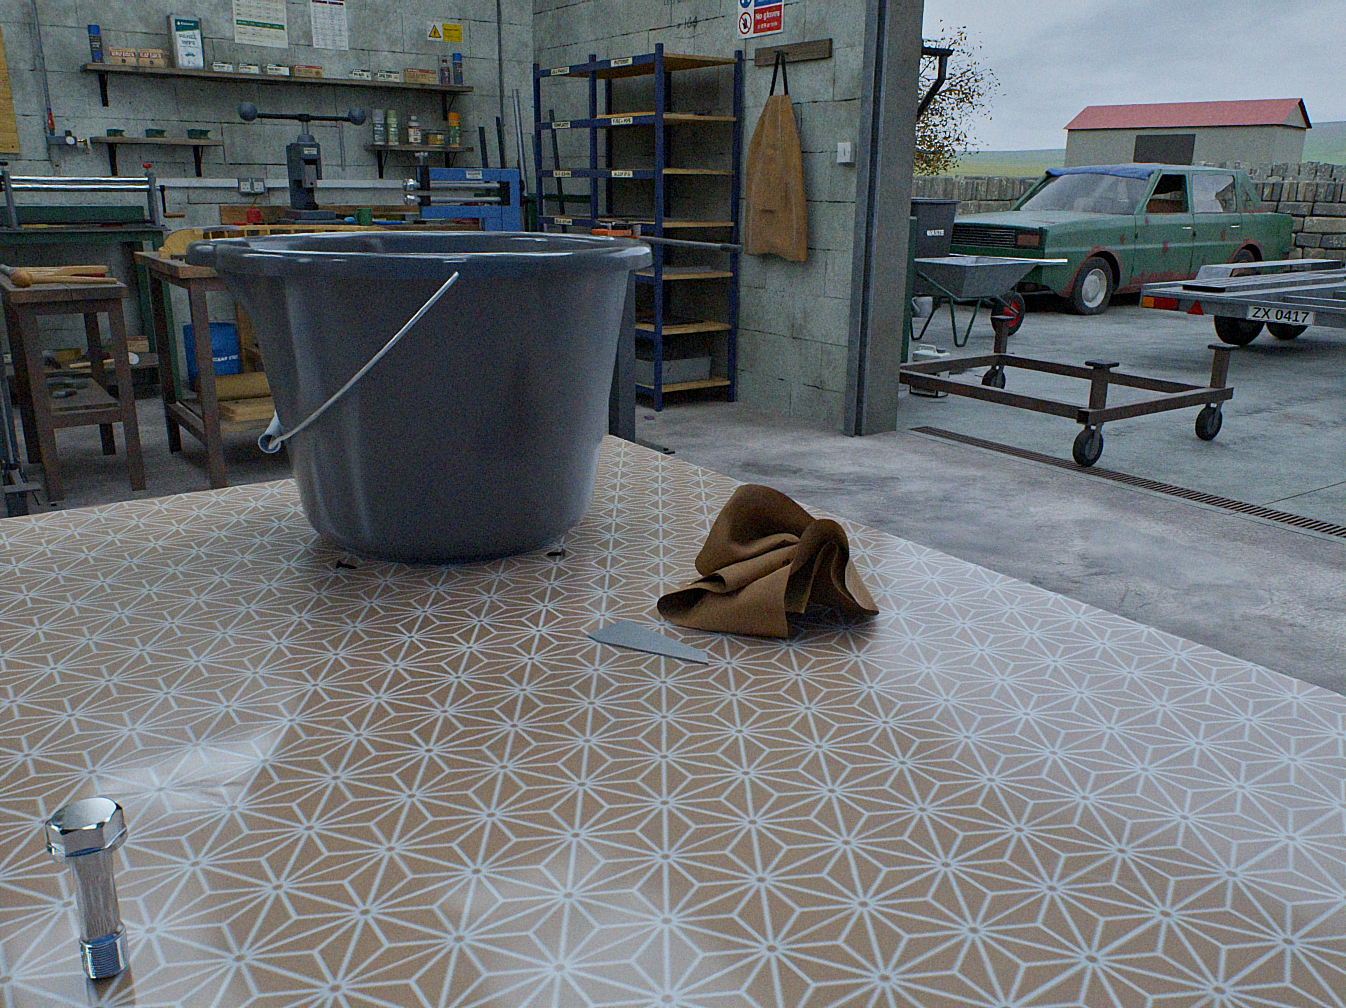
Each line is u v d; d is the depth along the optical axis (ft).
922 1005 1.356
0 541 3.028
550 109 24.038
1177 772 1.898
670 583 2.759
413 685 2.193
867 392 17.354
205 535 3.094
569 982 1.389
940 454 16.374
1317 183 39.793
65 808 1.354
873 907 1.537
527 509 2.857
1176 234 35.208
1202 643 9.733
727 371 19.950
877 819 1.748
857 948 1.455
